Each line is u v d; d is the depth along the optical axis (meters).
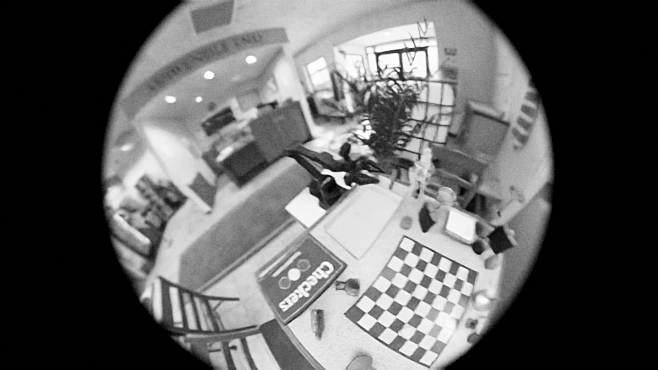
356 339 0.156
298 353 0.203
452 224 0.299
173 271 0.832
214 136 3.064
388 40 2.251
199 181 1.893
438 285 0.197
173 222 1.991
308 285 0.292
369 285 0.280
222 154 2.095
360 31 1.683
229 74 1.762
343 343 0.151
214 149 2.838
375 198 0.522
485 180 0.578
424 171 0.335
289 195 1.763
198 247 1.263
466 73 0.912
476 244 0.198
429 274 0.235
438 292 0.181
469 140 0.912
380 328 0.165
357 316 0.211
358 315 0.212
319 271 0.323
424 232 0.339
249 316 0.581
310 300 0.254
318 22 1.437
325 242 0.432
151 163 1.600
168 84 0.635
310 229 0.489
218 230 1.501
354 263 0.348
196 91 1.443
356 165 0.468
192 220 1.852
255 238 1.303
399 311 0.188
